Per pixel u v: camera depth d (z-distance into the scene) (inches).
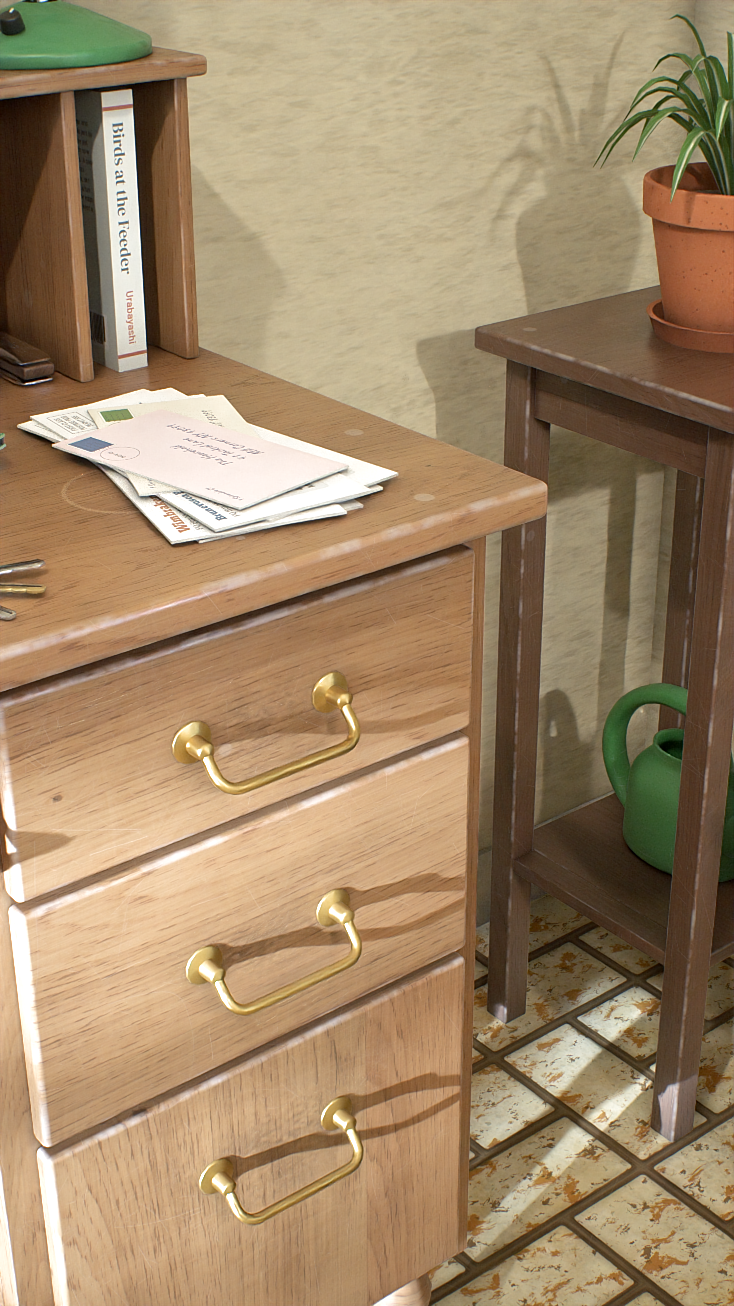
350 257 61.43
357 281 61.98
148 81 47.04
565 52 64.34
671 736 67.97
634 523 75.83
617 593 76.72
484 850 76.89
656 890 66.21
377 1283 50.30
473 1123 66.39
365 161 60.41
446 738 44.67
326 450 43.66
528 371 59.83
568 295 68.68
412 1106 48.46
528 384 60.02
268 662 39.62
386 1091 47.52
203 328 58.62
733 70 56.83
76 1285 42.61
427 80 60.87
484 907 77.60
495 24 61.88
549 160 65.66
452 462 43.55
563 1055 69.92
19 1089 40.22
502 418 68.73
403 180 61.71
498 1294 58.77
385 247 62.24
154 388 49.03
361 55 58.80
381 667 41.90
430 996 47.30
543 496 42.32
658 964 75.27
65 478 42.72
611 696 78.91
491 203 64.61
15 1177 41.07
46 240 48.77
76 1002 39.50
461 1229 53.18
